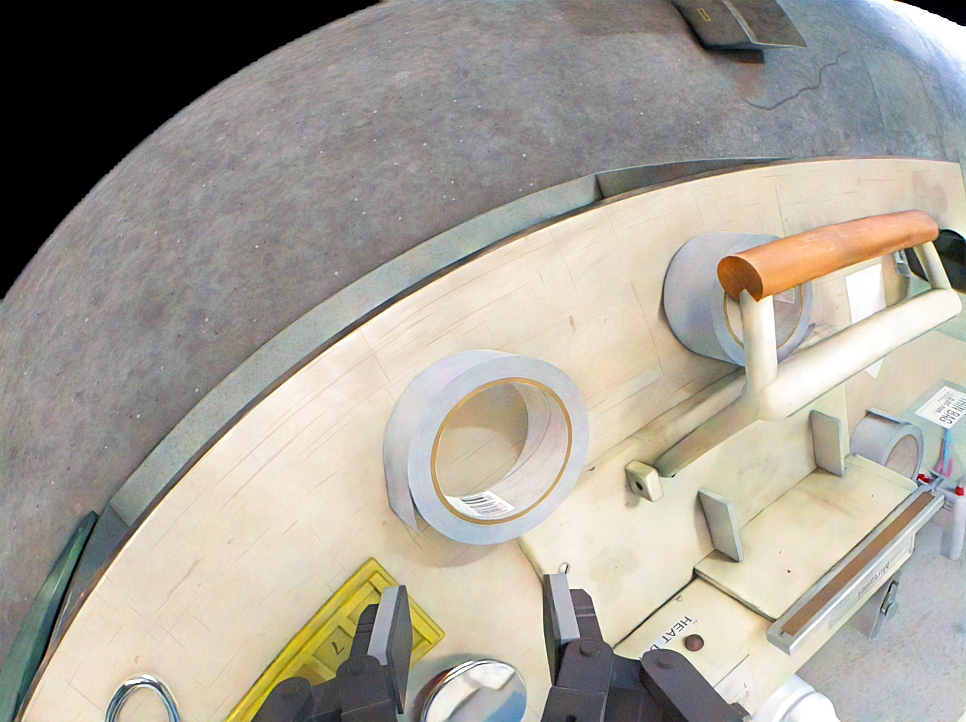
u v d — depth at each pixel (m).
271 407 0.219
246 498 0.240
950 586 0.730
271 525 0.260
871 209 0.347
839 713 0.689
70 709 0.209
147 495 0.642
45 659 0.193
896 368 0.527
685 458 0.341
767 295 0.210
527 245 0.244
